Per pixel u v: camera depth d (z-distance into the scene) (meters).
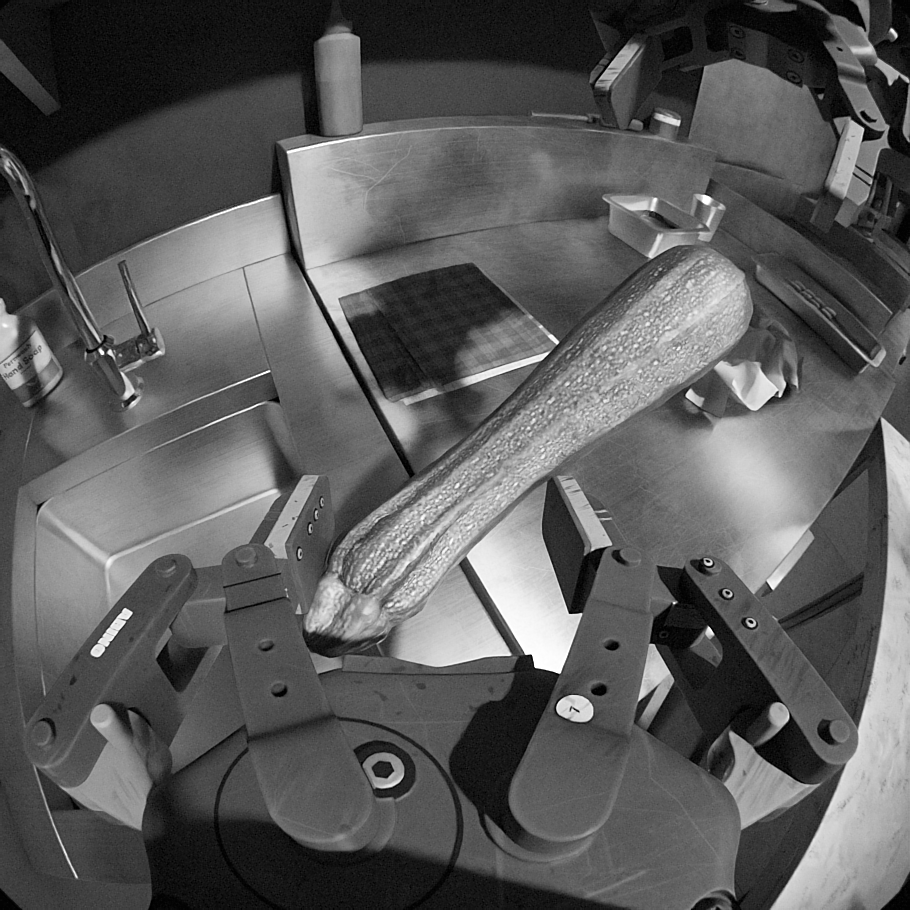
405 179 0.508
